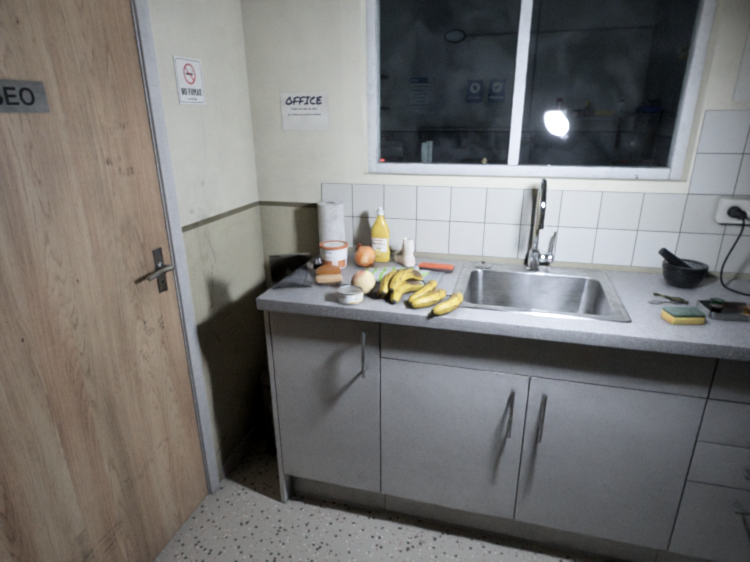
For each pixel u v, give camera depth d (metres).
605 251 1.868
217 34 1.808
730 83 1.593
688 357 1.349
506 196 1.901
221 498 2.007
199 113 1.747
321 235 2.039
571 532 1.722
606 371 1.426
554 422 1.526
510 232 1.943
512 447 1.598
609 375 1.427
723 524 1.486
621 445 1.491
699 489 1.469
